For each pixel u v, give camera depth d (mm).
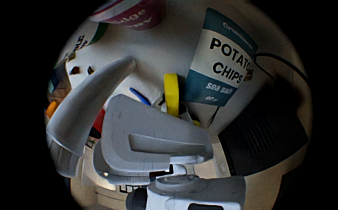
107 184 1903
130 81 146
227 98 178
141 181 54
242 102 246
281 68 77
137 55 109
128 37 76
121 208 952
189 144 119
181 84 174
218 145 968
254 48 79
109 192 1205
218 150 947
